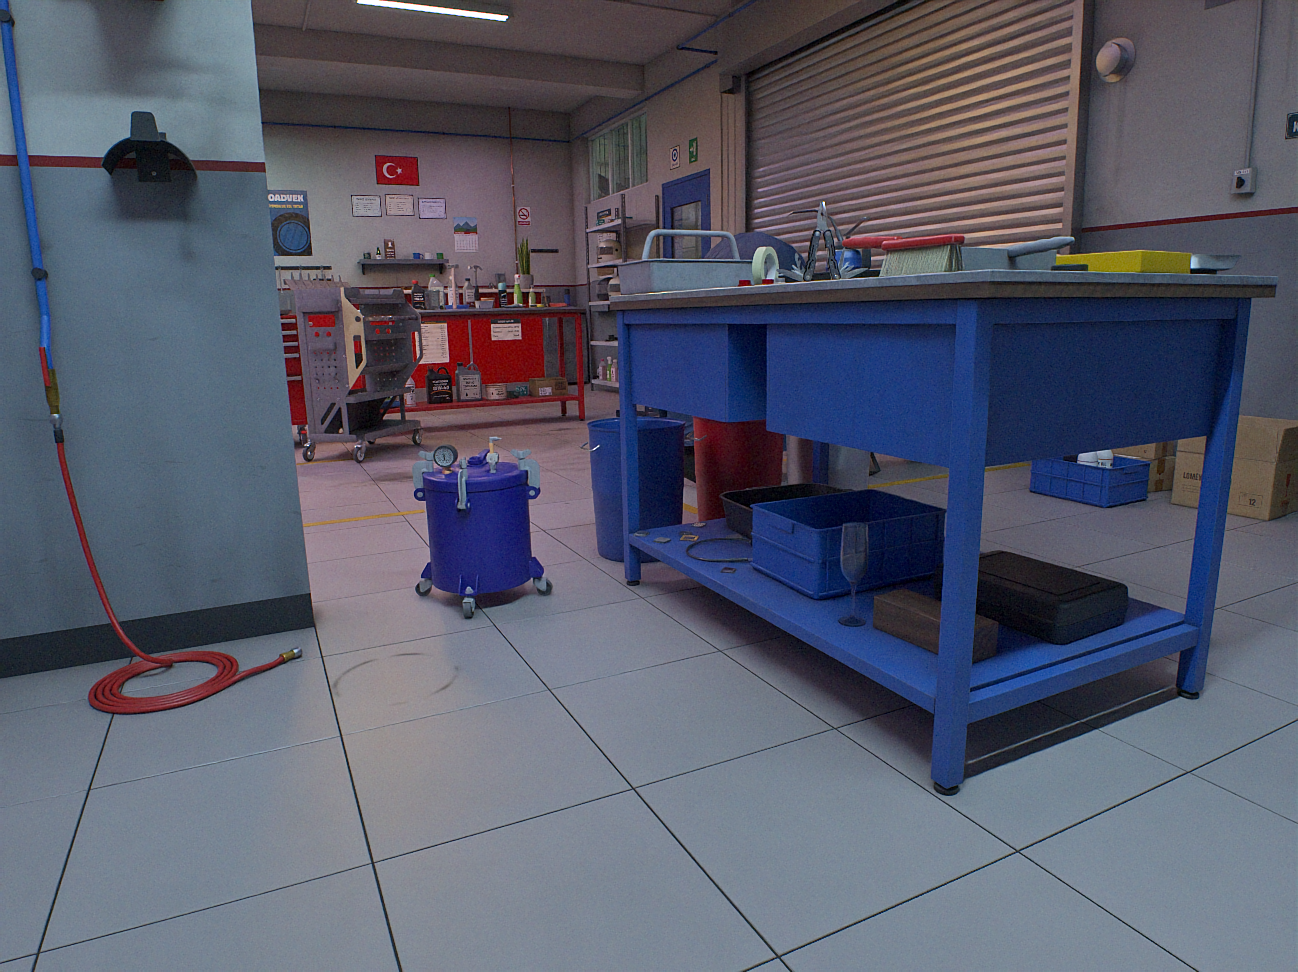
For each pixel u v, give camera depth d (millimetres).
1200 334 1536
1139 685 1781
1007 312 1259
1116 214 3928
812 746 1575
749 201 6686
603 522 2794
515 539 2360
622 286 2354
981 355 1243
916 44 4917
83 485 1946
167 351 1977
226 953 1069
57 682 1913
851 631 1697
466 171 9556
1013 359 1318
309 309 4736
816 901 1154
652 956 1060
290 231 8843
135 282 1921
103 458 1955
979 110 4535
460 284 9761
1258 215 3355
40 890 1188
